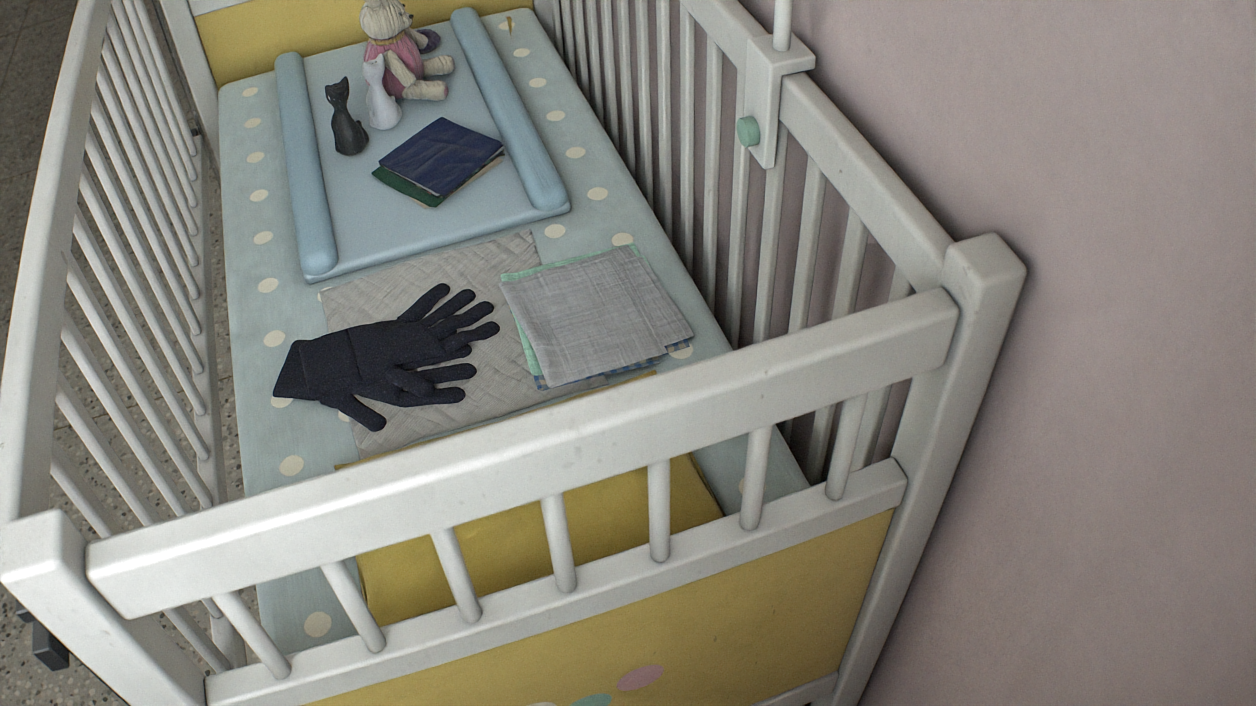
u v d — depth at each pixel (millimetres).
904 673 1016
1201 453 498
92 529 1600
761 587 833
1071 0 505
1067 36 519
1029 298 633
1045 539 684
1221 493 488
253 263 1239
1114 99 497
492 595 728
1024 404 672
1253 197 416
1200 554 515
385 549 889
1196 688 537
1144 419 543
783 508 766
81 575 520
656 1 1107
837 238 908
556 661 801
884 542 861
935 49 657
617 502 902
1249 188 417
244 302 1190
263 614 900
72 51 961
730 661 933
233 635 987
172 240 1256
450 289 1183
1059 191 570
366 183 1309
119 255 986
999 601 775
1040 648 723
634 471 926
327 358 1087
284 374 1088
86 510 707
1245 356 448
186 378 1142
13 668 1412
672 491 915
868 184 732
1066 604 674
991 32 588
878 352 628
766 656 958
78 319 1969
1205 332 474
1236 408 463
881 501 785
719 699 1003
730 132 1100
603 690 879
